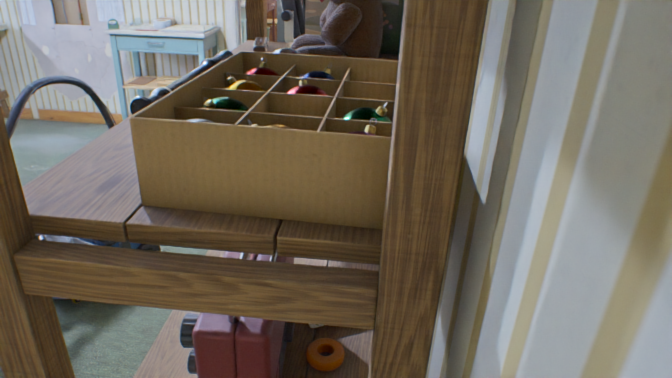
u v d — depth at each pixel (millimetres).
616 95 150
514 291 237
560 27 202
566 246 180
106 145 516
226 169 376
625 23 147
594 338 152
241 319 542
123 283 364
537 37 231
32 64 3973
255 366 537
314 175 368
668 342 115
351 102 482
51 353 419
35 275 370
